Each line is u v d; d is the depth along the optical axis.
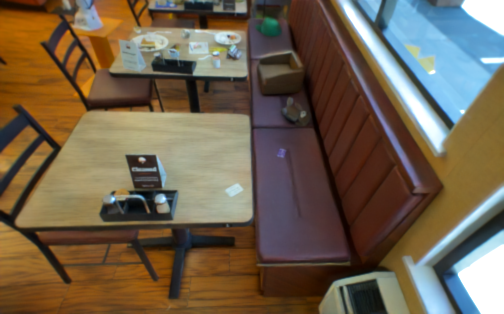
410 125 1.027
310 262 1.226
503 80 0.683
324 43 1.774
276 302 1.498
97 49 2.500
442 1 4.615
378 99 1.156
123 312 1.440
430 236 0.922
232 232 1.758
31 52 3.124
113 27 2.401
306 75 2.116
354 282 1.142
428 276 0.979
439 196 0.881
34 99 2.579
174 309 1.457
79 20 2.322
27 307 1.453
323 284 1.404
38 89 2.683
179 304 1.473
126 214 0.926
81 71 2.930
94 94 1.869
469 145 0.770
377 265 1.257
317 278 1.346
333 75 1.586
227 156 1.185
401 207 0.943
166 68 1.591
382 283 1.095
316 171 1.520
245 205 1.019
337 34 1.569
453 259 0.910
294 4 2.688
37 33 3.423
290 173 1.507
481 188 0.734
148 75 1.597
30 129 2.313
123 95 1.877
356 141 1.261
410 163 0.915
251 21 2.860
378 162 1.076
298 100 1.969
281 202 1.371
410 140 0.992
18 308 1.452
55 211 0.975
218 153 1.194
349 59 1.380
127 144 1.207
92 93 1.876
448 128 0.929
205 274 1.580
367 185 1.144
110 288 1.514
